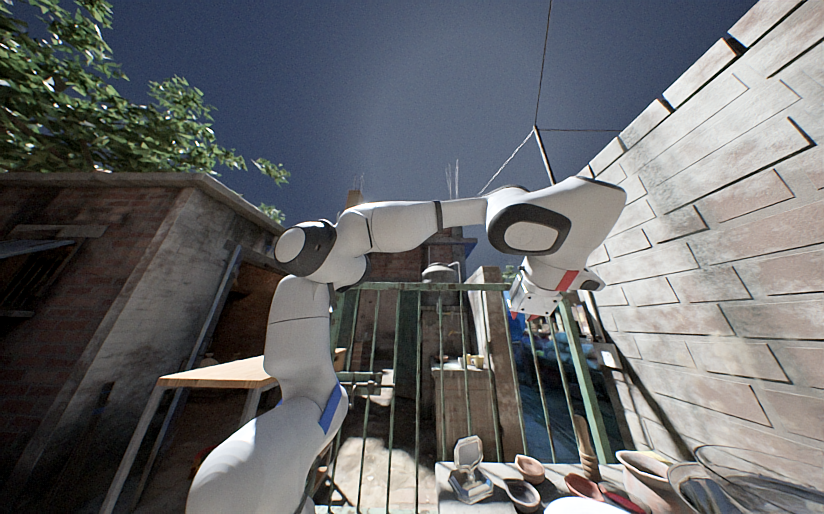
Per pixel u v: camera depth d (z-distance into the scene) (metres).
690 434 0.456
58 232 1.537
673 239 0.497
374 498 1.235
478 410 1.630
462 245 4.033
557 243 0.250
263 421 0.240
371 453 1.664
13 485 0.942
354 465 1.520
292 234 0.292
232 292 3.622
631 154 0.597
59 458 1.046
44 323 1.259
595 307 0.720
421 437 1.915
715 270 0.421
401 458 1.611
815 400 0.308
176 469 1.421
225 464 0.192
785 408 0.336
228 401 2.638
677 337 0.486
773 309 0.350
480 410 1.630
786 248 0.338
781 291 0.342
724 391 0.405
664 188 0.514
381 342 5.995
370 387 0.657
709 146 0.434
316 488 1.256
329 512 0.564
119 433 1.270
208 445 1.706
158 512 1.093
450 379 1.721
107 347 1.226
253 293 3.676
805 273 0.320
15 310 1.293
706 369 0.433
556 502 0.179
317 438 0.275
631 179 0.601
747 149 0.381
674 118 0.497
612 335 0.652
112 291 1.347
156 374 1.462
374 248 0.356
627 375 0.600
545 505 0.395
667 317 0.504
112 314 1.282
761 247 0.364
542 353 3.095
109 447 1.226
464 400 1.659
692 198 0.460
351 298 3.527
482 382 1.711
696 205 0.455
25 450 0.998
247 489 0.186
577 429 0.500
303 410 0.281
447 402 1.654
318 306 0.354
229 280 1.760
